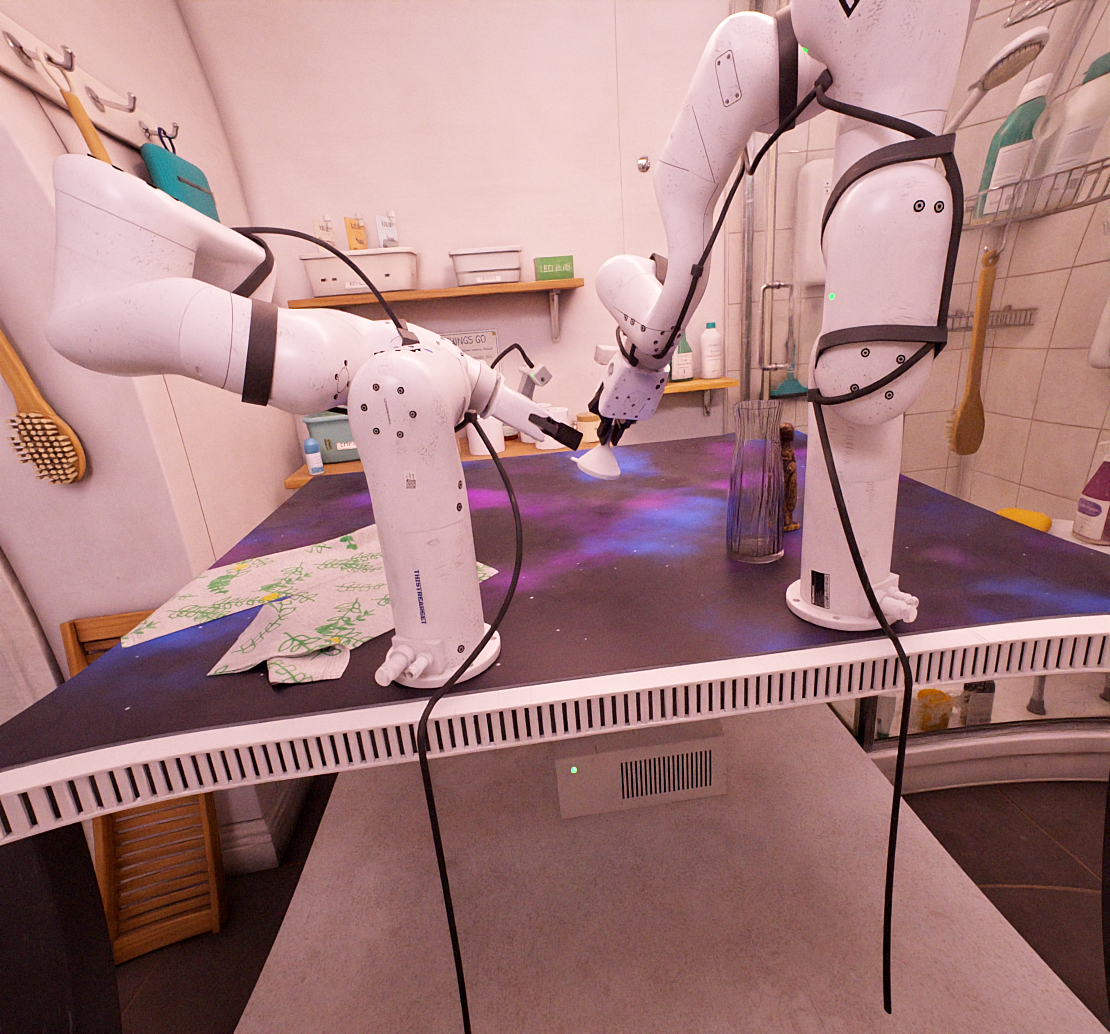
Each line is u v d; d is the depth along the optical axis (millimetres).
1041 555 815
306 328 565
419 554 602
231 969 1333
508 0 1742
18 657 1307
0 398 1178
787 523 954
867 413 551
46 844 635
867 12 525
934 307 516
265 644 718
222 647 748
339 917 1129
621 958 1017
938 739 1581
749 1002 947
